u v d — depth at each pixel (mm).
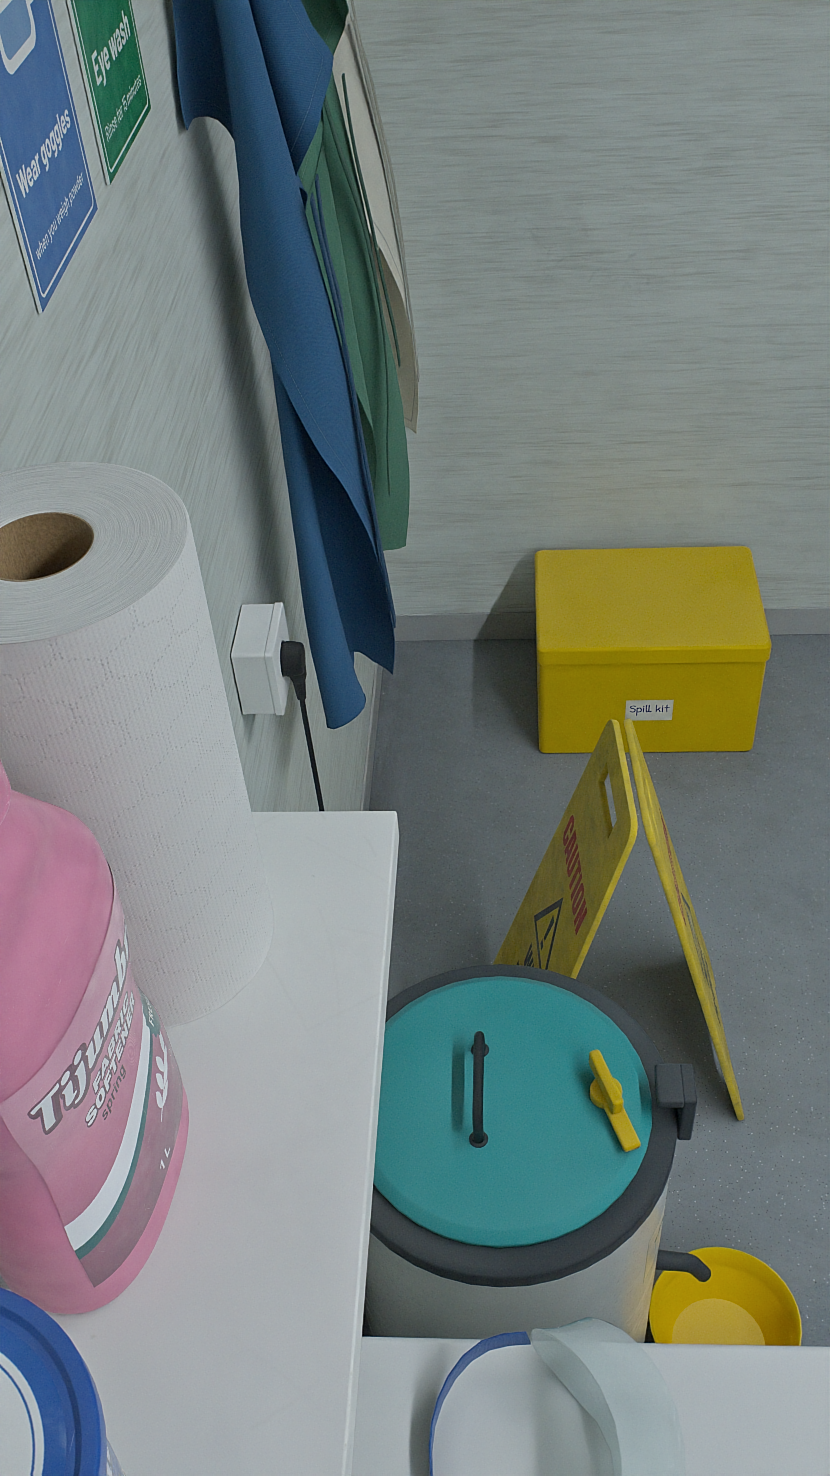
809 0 1923
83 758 485
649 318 2281
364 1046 592
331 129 1392
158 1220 525
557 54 1993
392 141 2096
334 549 1521
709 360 2330
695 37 1967
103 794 499
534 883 1986
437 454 2492
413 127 2079
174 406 1116
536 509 2566
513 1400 907
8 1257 477
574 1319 1324
